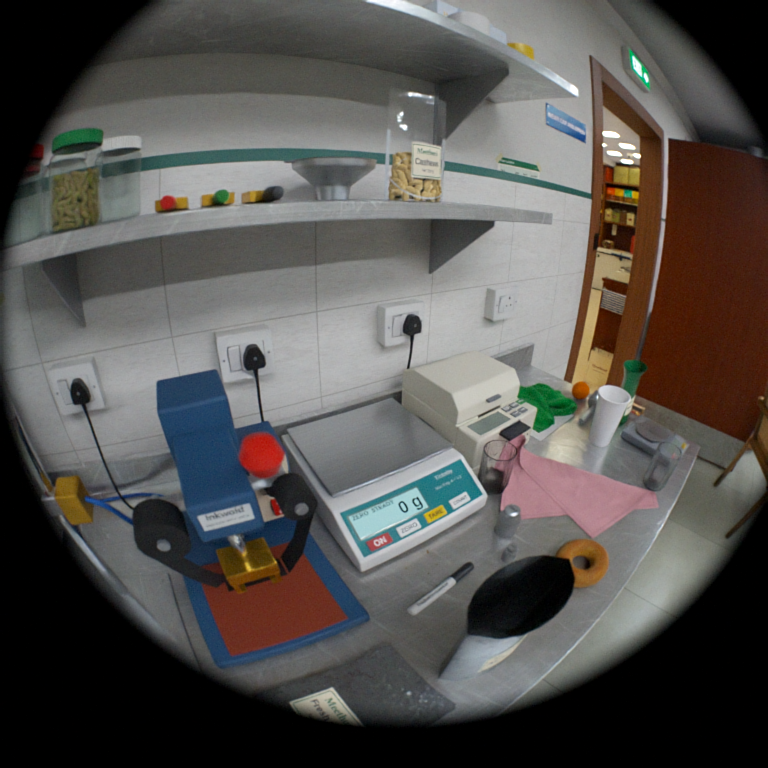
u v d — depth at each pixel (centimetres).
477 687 26.9
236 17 33.6
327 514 52.5
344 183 53.3
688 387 186.3
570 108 105.2
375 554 47.2
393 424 70.6
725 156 135.3
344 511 50.6
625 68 124.1
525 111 92.4
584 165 118.6
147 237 32.1
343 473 56.3
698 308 175.5
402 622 38.5
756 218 128.4
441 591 42.9
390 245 79.3
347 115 64.4
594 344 311.8
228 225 37.6
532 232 107.8
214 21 33.0
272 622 33.5
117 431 53.1
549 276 120.4
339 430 67.7
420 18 39.5
